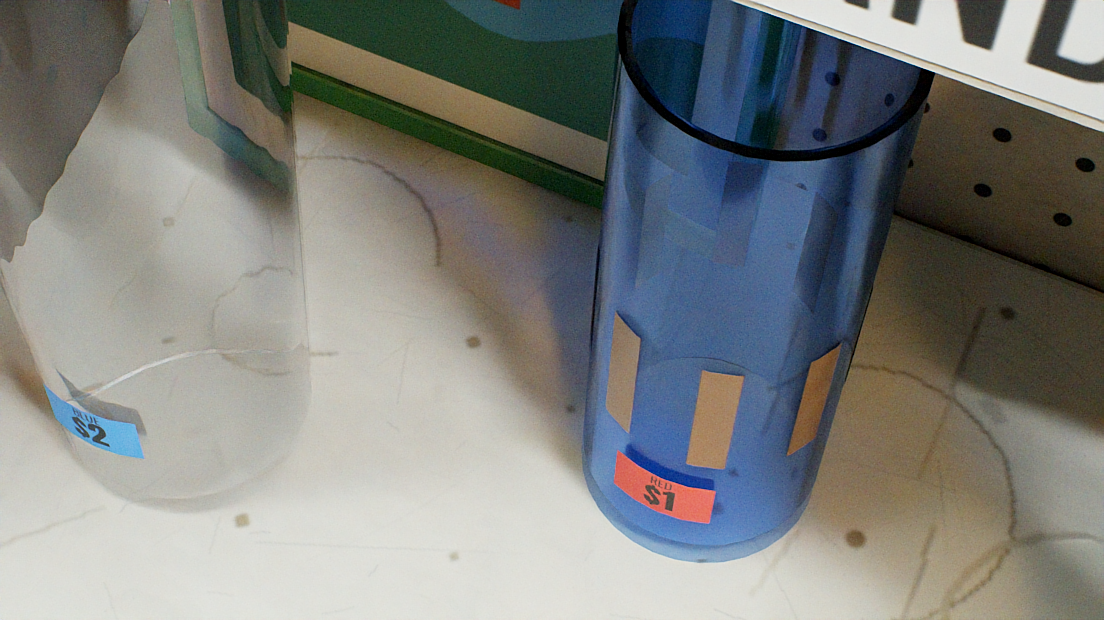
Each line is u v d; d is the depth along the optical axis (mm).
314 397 529
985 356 545
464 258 560
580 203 574
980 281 561
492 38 543
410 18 552
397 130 584
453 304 549
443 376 534
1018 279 562
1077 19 175
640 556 502
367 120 591
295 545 501
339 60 579
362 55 572
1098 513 515
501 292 553
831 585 499
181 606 489
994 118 530
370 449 519
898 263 564
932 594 498
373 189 574
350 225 566
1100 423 532
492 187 576
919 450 525
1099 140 519
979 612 496
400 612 490
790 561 503
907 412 532
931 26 184
